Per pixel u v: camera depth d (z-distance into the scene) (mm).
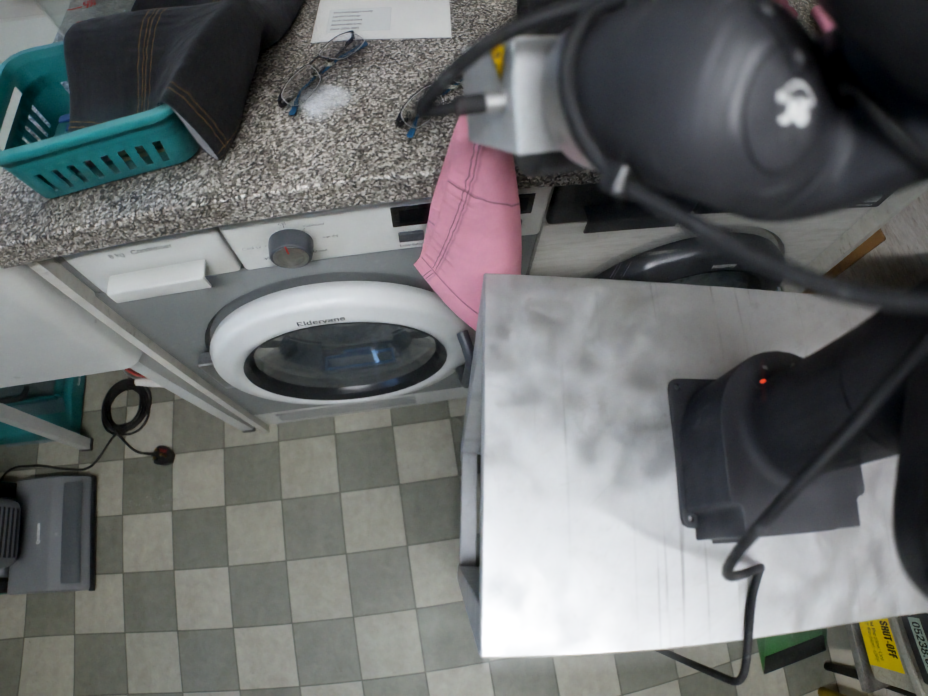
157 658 1005
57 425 1148
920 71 105
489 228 461
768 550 368
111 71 402
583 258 723
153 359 799
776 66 126
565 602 351
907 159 140
